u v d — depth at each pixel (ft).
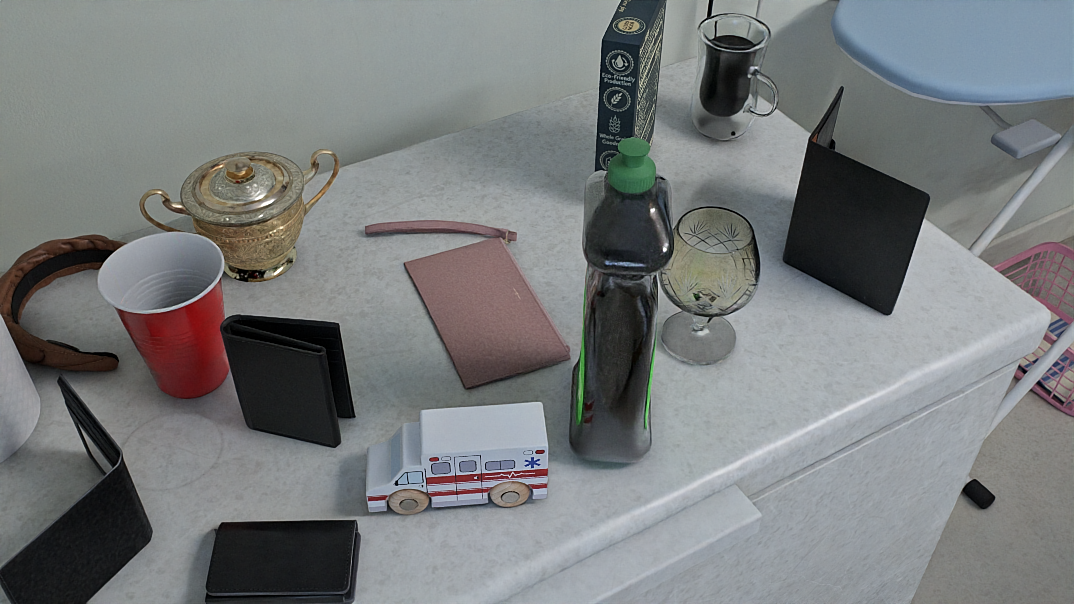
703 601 3.202
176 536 2.610
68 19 3.312
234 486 2.720
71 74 3.419
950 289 3.280
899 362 3.053
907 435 3.228
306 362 2.601
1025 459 6.353
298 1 3.661
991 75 4.005
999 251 7.414
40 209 3.643
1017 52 4.127
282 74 3.798
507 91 4.370
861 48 4.168
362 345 3.089
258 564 2.477
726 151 3.808
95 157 3.630
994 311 3.210
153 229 3.468
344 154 4.145
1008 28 4.262
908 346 3.100
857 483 3.257
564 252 3.398
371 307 3.206
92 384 2.973
